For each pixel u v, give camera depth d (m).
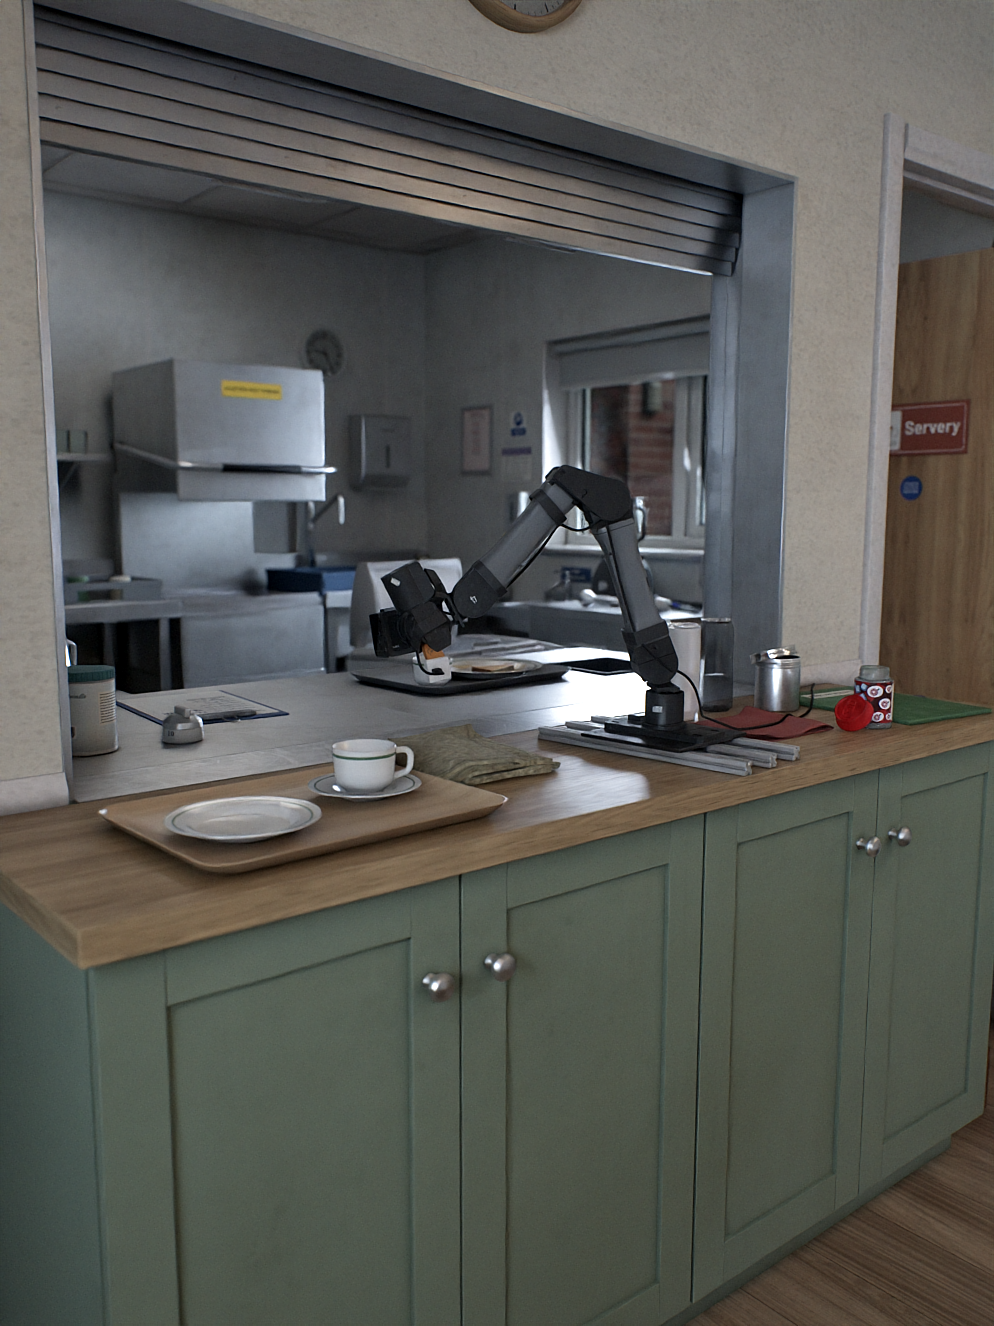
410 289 5.749
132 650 4.842
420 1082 1.354
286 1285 1.274
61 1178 1.214
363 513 5.719
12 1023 1.306
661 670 1.778
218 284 5.107
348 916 1.262
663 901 1.610
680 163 2.156
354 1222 1.324
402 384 5.781
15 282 1.384
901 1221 2.114
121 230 4.811
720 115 2.129
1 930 1.307
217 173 1.723
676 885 1.611
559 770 1.673
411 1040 1.341
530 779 1.617
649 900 1.590
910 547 3.619
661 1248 1.681
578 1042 1.531
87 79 1.566
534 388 5.231
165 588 5.007
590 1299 1.605
